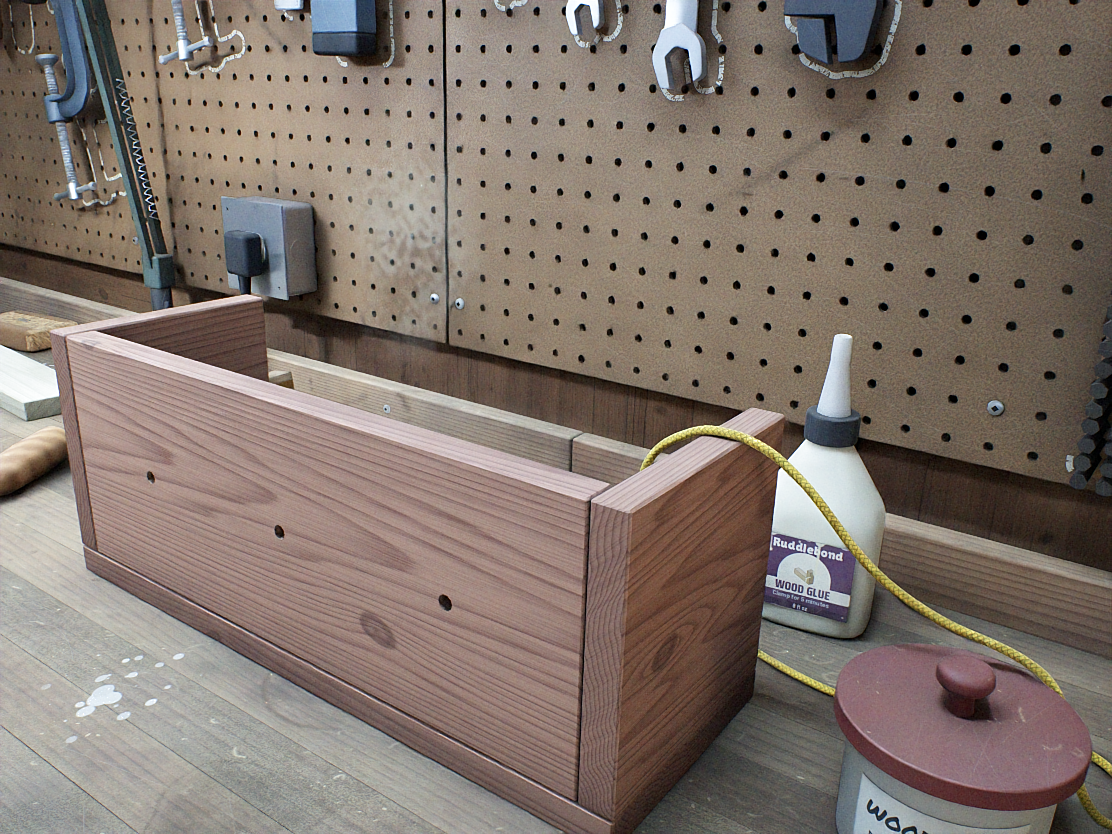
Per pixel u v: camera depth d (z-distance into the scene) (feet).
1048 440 1.855
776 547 1.810
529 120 2.369
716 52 2.043
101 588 1.924
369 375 2.866
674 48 2.042
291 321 3.242
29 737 1.487
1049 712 1.246
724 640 1.461
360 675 1.515
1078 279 1.753
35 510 2.258
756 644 1.591
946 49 1.782
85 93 3.288
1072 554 1.958
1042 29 1.684
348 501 1.417
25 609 1.841
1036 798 1.110
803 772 1.460
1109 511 1.896
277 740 1.496
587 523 1.158
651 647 1.243
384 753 1.474
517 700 1.312
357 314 2.923
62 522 2.202
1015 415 1.879
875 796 1.220
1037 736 1.199
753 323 2.157
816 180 1.989
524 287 2.515
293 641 1.603
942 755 1.159
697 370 2.274
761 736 1.539
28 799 1.360
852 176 1.943
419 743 1.470
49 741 1.479
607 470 2.362
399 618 1.418
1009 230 1.799
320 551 1.491
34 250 4.147
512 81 2.369
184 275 3.404
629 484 1.187
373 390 2.794
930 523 2.117
